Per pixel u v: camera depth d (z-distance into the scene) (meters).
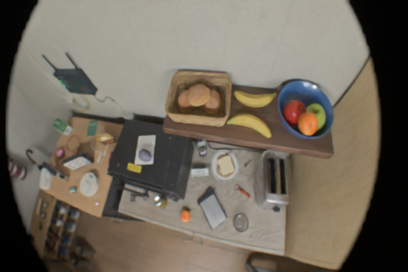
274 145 0.580
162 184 0.863
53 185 1.065
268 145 0.586
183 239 1.678
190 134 0.658
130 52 0.691
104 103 1.127
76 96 1.136
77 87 0.933
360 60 0.457
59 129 1.127
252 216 0.975
